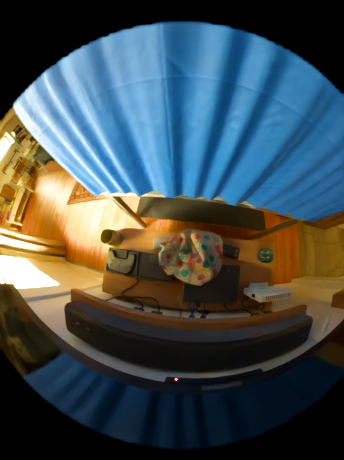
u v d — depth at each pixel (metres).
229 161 0.237
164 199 0.967
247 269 0.479
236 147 0.193
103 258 1.077
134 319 0.199
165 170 0.292
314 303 0.340
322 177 0.154
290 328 0.138
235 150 0.202
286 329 0.139
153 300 0.451
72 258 1.069
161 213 0.937
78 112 0.094
